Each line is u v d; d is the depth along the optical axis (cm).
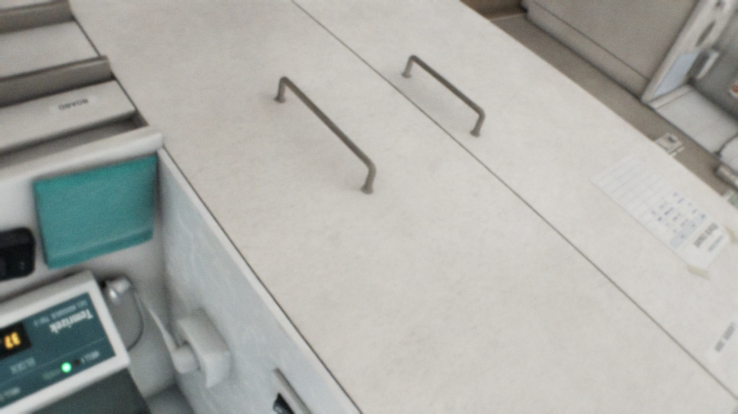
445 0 115.7
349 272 60.0
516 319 60.7
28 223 60.3
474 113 87.2
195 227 63.8
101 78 72.6
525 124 88.6
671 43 229.6
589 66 260.5
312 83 82.9
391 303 58.4
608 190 81.4
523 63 103.6
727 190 213.8
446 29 105.9
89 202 62.0
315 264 59.7
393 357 54.0
